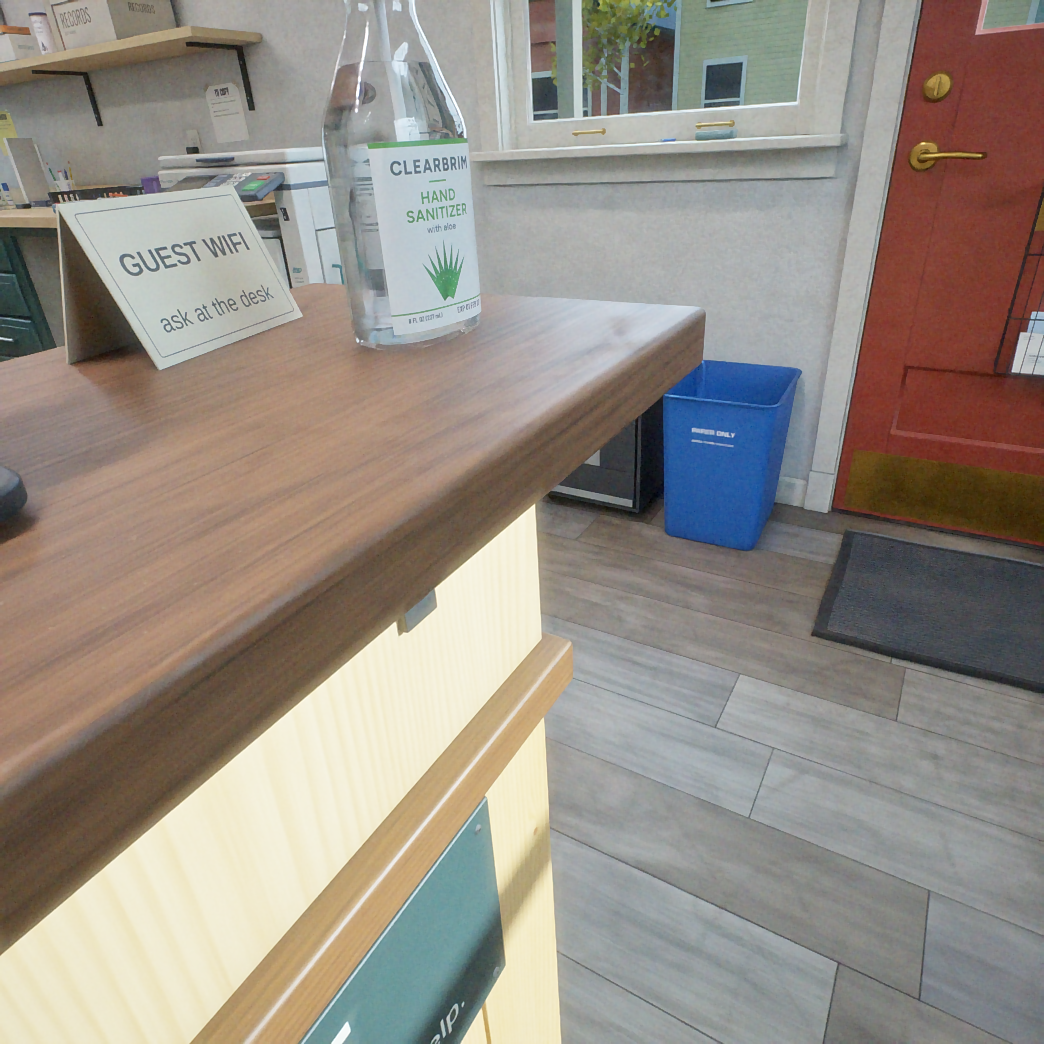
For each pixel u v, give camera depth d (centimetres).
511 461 21.3
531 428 22.1
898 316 183.5
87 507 18.3
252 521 17.1
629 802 126.0
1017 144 156.9
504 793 49.1
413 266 28.6
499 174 221.1
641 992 98.1
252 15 243.3
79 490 19.3
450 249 29.6
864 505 209.6
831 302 190.0
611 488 214.1
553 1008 70.0
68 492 19.2
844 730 138.1
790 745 135.5
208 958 27.7
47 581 15.2
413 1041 42.9
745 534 195.0
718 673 154.4
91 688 12.0
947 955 100.3
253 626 13.9
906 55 158.5
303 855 31.4
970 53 154.2
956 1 151.7
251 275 35.4
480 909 47.5
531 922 59.3
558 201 216.6
